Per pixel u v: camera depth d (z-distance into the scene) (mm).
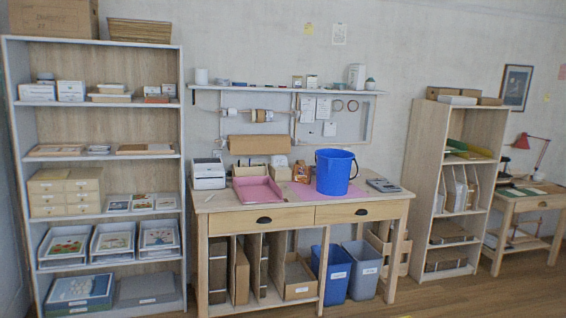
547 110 3721
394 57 3027
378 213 2581
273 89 2586
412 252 3235
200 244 2248
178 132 2602
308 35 2757
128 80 2445
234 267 2509
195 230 2804
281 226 2368
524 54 3440
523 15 3304
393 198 2574
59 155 2164
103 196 2427
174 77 2529
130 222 2689
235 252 2386
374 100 3048
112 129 2494
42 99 2063
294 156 2983
